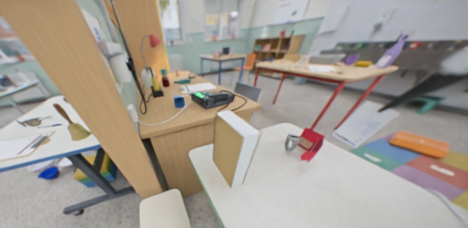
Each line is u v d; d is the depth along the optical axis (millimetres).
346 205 356
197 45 4151
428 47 1709
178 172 866
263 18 3812
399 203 350
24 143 638
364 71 1160
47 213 1101
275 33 3620
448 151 1269
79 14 274
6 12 240
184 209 650
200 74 4742
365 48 2276
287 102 2443
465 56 191
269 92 2925
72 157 719
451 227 302
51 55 292
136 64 1558
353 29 2346
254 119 2049
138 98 965
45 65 298
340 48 2514
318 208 356
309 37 2956
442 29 1681
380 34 2107
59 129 736
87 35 291
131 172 602
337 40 2567
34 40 271
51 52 289
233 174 373
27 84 2443
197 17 3720
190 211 1023
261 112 2213
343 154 497
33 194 1263
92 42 304
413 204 345
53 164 1557
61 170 1492
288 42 3317
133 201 1125
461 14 1563
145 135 580
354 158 479
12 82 2175
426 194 362
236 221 346
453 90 1724
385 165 1200
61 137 665
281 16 3347
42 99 3690
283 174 449
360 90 2468
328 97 2475
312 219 336
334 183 409
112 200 1148
